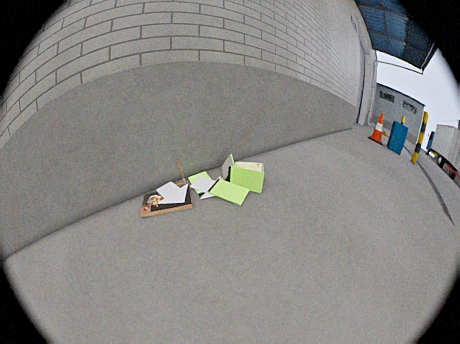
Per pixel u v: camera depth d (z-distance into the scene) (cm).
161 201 43.5
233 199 46.0
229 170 50.9
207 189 50.2
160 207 41.3
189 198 45.0
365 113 288.2
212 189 49.4
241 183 51.0
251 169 50.6
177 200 44.0
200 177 55.1
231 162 55.6
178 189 48.5
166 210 41.2
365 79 231.8
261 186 48.7
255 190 50.0
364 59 190.9
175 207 41.7
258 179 48.3
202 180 53.8
